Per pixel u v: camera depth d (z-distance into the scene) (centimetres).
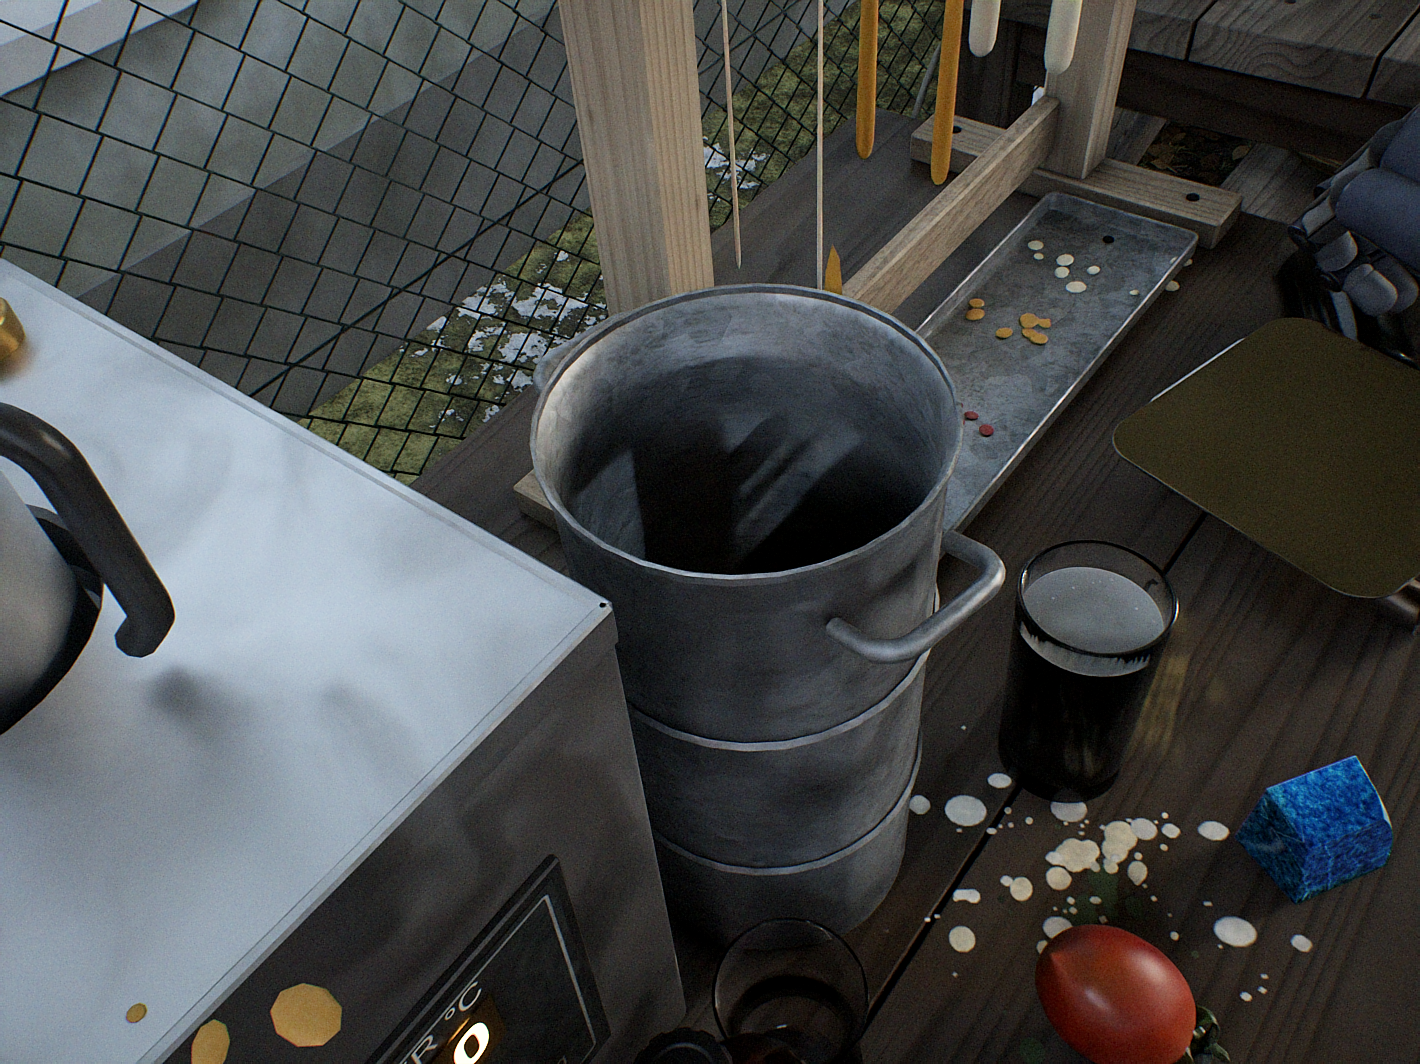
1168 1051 53.8
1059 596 61.0
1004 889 63.4
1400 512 66.5
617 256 60.1
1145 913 62.2
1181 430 71.7
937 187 105.2
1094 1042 53.7
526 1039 43.8
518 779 36.7
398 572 38.4
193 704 35.6
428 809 33.3
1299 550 65.3
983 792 67.0
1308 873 60.5
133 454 42.8
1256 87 104.1
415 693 35.3
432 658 36.1
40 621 36.8
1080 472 82.3
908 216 102.8
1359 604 73.7
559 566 79.9
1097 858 64.2
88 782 34.2
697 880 57.7
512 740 35.3
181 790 33.8
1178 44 101.5
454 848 35.4
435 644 36.4
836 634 41.5
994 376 88.5
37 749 35.0
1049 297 93.9
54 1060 29.3
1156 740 68.5
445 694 35.2
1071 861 64.1
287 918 30.9
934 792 67.2
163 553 39.6
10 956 31.0
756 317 50.9
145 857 32.5
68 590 38.6
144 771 34.2
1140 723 69.3
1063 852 64.5
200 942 30.8
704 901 59.0
